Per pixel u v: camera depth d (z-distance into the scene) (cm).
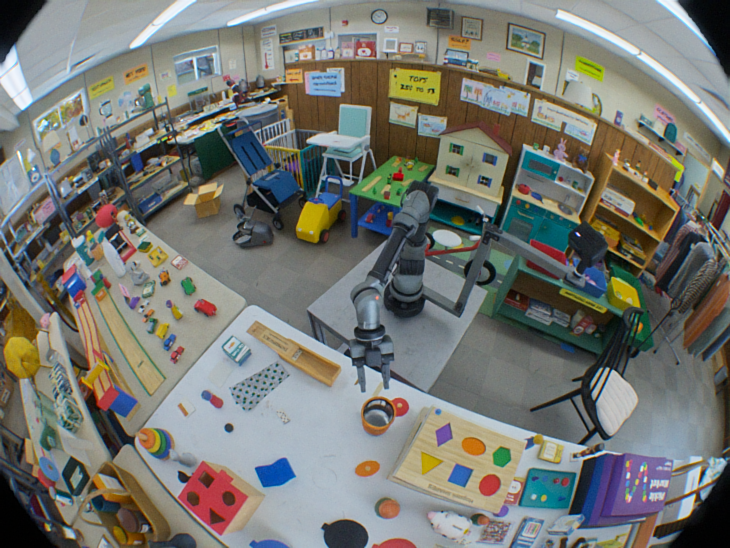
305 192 257.3
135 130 348.9
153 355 79.9
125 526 23.7
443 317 104.3
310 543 42.7
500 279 208.6
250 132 232.7
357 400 74.9
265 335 86.2
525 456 57.4
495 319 181.4
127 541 20.4
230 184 330.3
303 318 183.7
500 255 229.6
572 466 50.3
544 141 183.0
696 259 87.9
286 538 43.1
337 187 311.6
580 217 196.7
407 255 88.1
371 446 64.8
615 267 175.9
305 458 61.6
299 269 216.8
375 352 55.4
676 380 107.1
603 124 137.2
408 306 102.7
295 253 230.3
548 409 128.6
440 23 315.1
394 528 46.7
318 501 52.5
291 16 402.9
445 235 189.2
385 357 58.1
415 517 48.8
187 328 90.1
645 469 26.4
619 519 20.6
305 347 83.2
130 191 233.3
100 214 130.8
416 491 54.5
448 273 121.2
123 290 96.9
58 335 75.5
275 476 54.9
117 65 231.3
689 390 90.9
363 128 240.7
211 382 75.7
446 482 48.5
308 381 79.0
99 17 60.4
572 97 147.7
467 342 169.2
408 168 240.2
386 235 247.4
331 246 236.5
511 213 217.5
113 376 69.5
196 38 347.2
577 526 28.2
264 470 55.8
